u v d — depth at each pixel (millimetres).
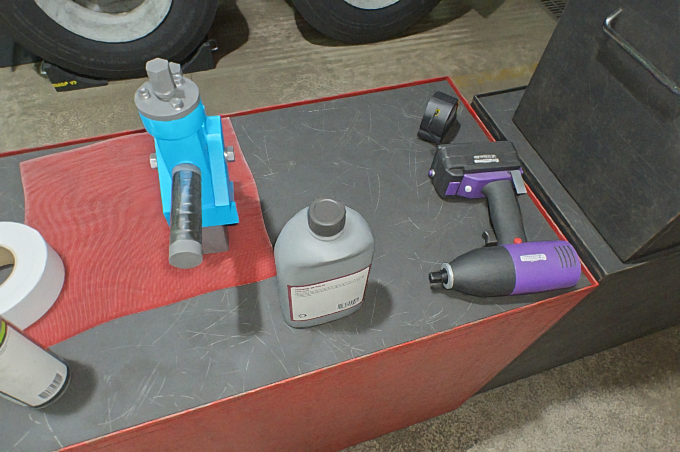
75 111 2233
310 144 828
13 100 2256
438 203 763
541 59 814
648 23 609
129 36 2211
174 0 2131
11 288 578
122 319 618
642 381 1593
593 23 692
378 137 847
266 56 2566
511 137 909
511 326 717
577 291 671
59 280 631
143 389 567
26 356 480
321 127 855
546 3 3078
